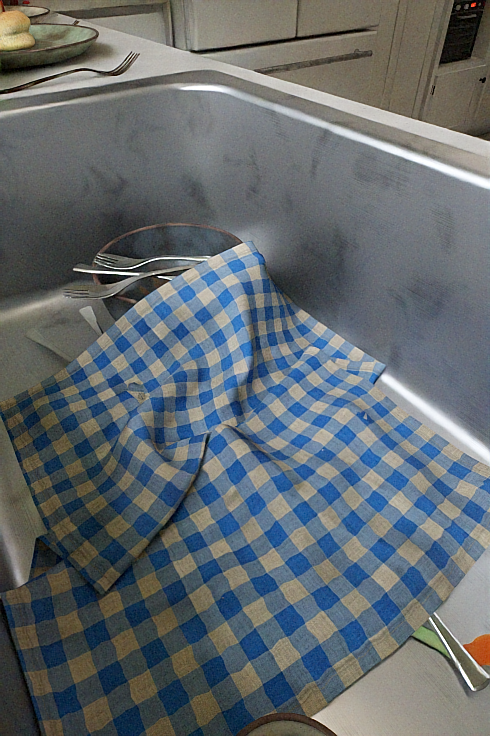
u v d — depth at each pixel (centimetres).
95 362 49.4
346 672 29.5
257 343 48.9
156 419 42.6
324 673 29.4
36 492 39.7
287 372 48.9
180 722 28.3
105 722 28.2
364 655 29.9
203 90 56.3
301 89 53.9
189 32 157.4
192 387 46.8
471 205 35.5
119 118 54.5
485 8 259.7
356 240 46.5
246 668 30.3
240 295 46.7
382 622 31.0
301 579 32.9
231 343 47.7
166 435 43.4
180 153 60.8
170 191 63.0
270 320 50.8
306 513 36.1
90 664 30.5
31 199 53.5
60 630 31.6
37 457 42.5
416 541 34.7
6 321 57.4
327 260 51.1
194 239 61.1
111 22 151.4
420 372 45.8
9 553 35.4
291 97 50.4
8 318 57.7
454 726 28.1
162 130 58.1
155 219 63.9
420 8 221.1
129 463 39.0
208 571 34.1
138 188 60.2
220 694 29.3
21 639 29.6
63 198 55.5
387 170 40.6
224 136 58.2
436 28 232.8
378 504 37.5
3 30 66.5
